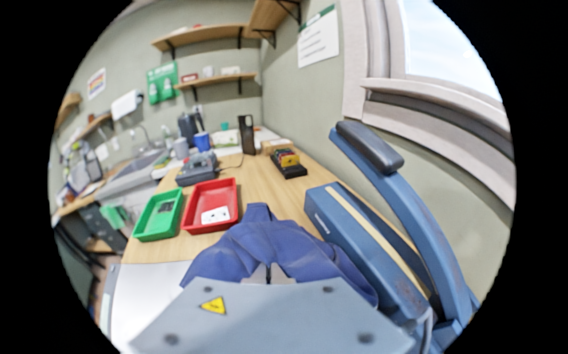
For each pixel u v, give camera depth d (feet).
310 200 0.728
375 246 0.419
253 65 2.731
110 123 1.569
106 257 1.767
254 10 0.840
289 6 0.786
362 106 0.763
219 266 0.417
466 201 0.240
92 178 1.097
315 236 0.714
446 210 0.363
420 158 0.505
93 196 0.885
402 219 0.294
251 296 0.207
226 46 2.155
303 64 1.251
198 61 2.121
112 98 1.261
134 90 1.624
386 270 0.324
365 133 0.416
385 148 0.362
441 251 0.165
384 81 0.457
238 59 2.496
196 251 0.604
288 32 1.221
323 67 1.006
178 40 1.358
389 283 0.280
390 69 0.545
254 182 1.199
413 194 0.302
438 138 0.345
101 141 1.557
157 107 2.271
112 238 1.474
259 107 3.481
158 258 0.506
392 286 0.267
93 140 1.305
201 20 1.369
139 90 1.719
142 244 0.548
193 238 0.675
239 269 0.454
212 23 1.561
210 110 3.009
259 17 1.033
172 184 1.194
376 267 0.345
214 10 1.285
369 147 0.363
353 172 1.097
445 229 0.359
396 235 0.439
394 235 0.442
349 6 0.340
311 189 0.759
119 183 1.252
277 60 1.849
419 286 0.219
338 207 0.626
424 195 0.509
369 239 0.452
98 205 1.069
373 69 0.581
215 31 1.572
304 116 1.637
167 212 0.827
